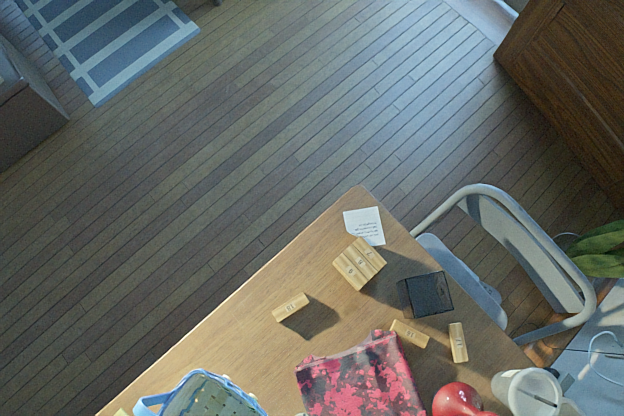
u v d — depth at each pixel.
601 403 0.932
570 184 1.642
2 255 1.568
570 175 1.653
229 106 1.746
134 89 1.777
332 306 0.796
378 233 0.836
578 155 1.653
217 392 0.749
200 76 1.789
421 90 1.765
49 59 1.828
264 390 0.753
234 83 1.778
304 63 1.804
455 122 1.721
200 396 0.745
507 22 1.866
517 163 1.669
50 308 1.511
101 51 1.828
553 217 1.603
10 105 1.426
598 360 1.085
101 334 1.485
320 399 0.740
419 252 0.825
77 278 1.543
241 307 0.797
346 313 0.793
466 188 0.868
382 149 1.687
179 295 1.526
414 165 1.667
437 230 1.591
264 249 1.576
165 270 1.552
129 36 1.849
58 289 1.531
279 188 1.642
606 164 1.537
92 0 1.916
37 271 1.550
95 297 1.523
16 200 1.633
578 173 1.656
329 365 0.758
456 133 1.707
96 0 1.916
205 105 1.748
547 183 1.644
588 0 1.237
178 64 1.808
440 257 1.107
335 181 1.649
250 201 1.627
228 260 1.562
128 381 1.438
